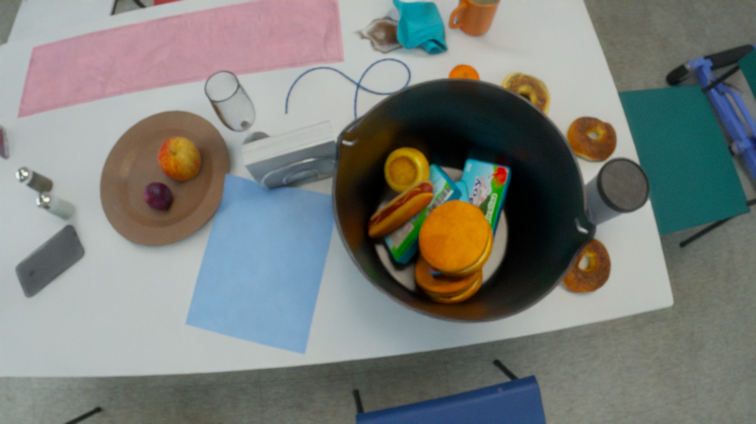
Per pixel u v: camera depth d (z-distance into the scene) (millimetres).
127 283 747
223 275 754
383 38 889
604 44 1774
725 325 1449
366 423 952
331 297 748
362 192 703
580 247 539
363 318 739
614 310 744
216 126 832
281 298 745
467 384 1400
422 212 694
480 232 602
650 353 1425
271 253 766
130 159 805
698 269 1508
